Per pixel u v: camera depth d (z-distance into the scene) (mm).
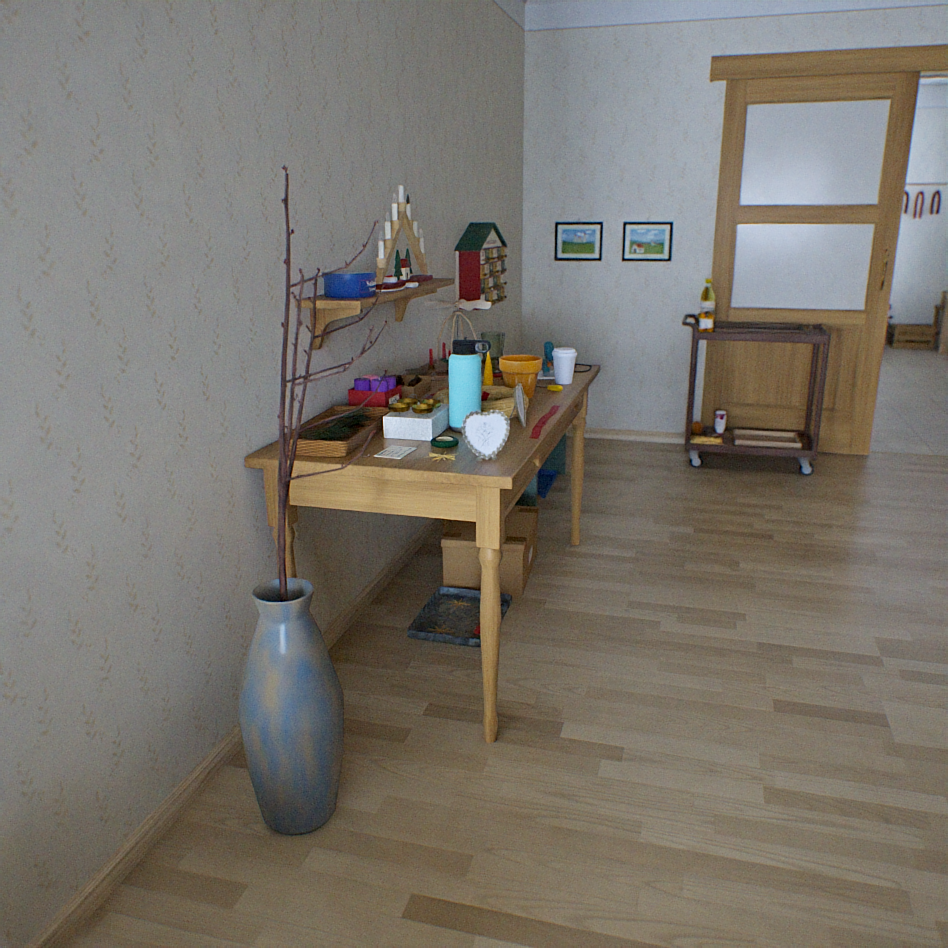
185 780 2010
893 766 2147
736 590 3156
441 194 3558
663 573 3309
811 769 2137
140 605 1805
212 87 1920
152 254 1758
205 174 1919
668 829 1932
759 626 2879
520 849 1873
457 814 1984
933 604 3034
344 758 2191
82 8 1519
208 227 1945
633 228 4914
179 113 1811
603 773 2126
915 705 2413
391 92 2946
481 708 2409
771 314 4807
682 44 4589
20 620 1483
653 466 4713
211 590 2069
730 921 1679
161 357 1813
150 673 1856
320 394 2577
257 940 1641
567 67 4776
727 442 4713
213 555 2066
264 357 2234
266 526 2312
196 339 1932
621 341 5121
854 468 4657
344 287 2400
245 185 2084
